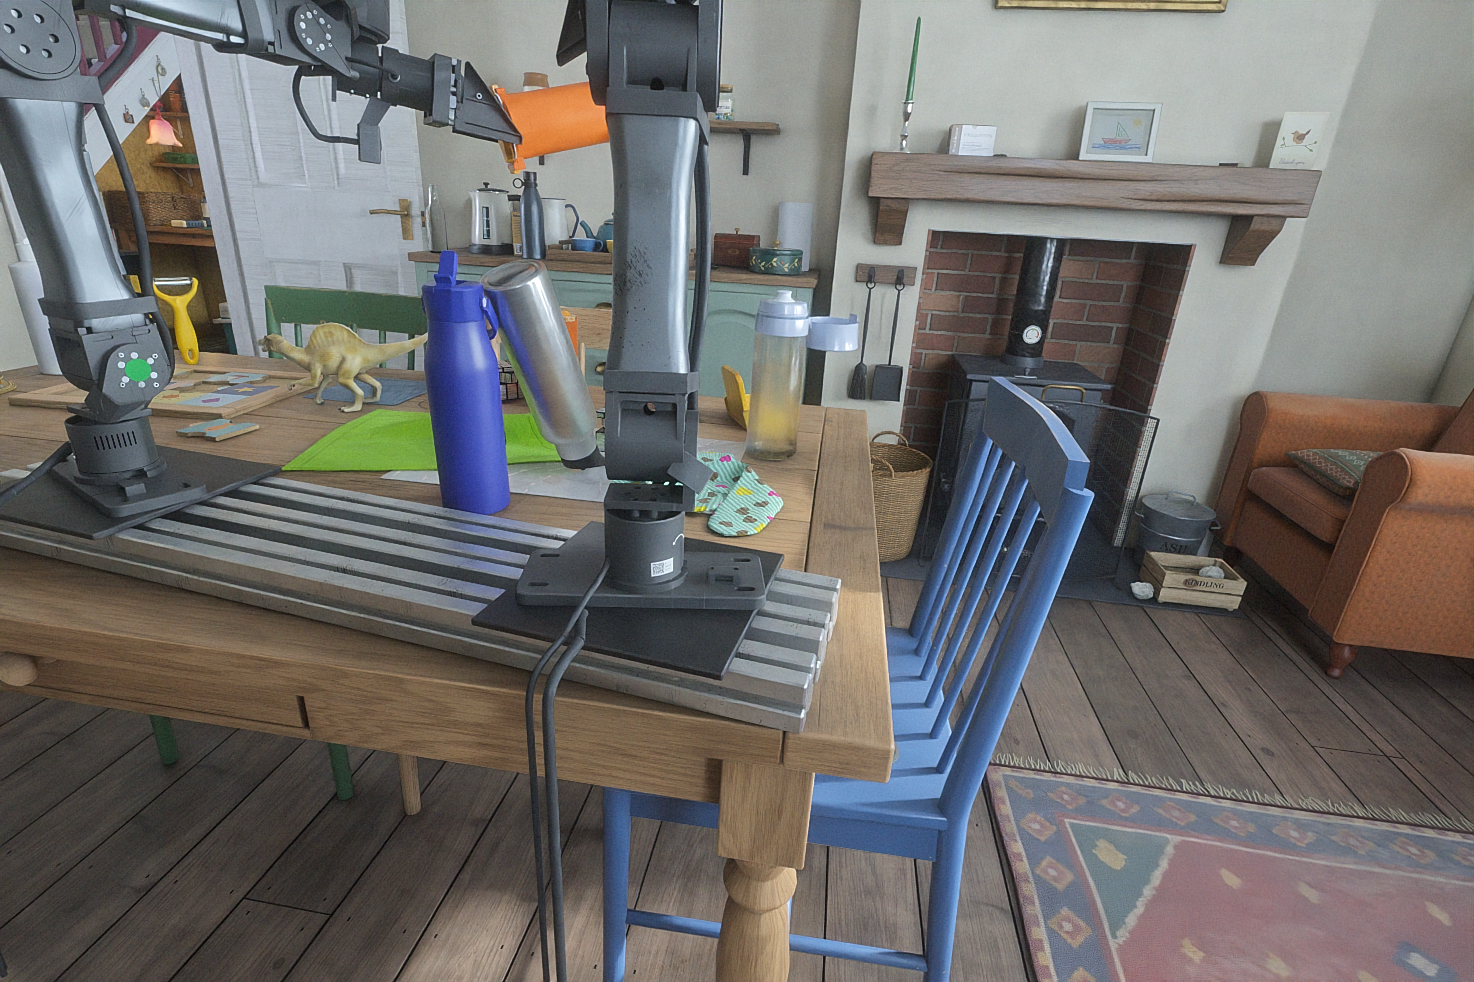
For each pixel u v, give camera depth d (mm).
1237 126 2114
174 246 4928
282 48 725
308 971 1059
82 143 606
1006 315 2714
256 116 2732
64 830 1264
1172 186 2061
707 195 544
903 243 2367
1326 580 1873
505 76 2695
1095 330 2685
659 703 506
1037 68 2138
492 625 504
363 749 1485
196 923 1119
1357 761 1605
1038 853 1317
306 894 1174
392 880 1205
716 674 464
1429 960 1159
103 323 638
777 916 633
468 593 553
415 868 1229
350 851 1254
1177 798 1463
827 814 818
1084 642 2009
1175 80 2097
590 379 2592
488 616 512
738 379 1111
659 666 475
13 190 598
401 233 2820
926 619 1128
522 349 776
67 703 1568
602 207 2811
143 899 1151
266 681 543
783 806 559
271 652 538
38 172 584
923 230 2344
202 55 2669
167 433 989
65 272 614
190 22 656
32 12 548
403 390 1259
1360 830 1408
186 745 1469
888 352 2500
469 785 1408
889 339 2484
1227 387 2372
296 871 1212
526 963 1086
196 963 1061
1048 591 691
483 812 1348
